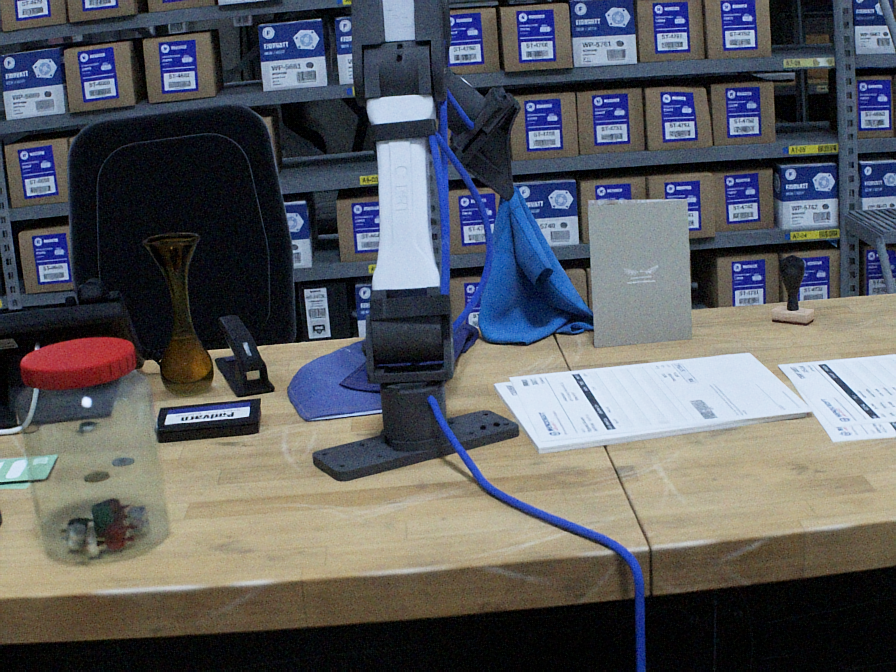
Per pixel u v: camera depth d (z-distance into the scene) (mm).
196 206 2759
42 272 3588
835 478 1200
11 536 1206
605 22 3492
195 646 1155
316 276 3637
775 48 3839
